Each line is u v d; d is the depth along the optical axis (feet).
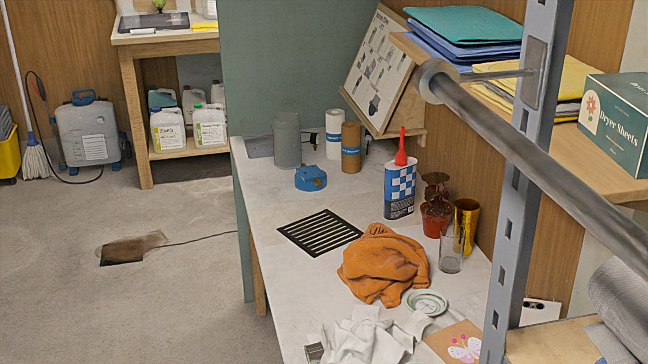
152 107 11.634
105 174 12.580
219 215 11.109
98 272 9.655
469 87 3.665
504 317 1.860
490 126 1.204
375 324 4.185
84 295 9.160
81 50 12.315
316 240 5.568
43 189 12.056
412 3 6.374
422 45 4.356
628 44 3.360
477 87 3.545
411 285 4.989
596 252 3.860
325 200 6.222
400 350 4.073
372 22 7.193
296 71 7.537
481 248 5.475
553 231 4.309
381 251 4.878
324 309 4.756
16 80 12.292
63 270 9.714
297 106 7.748
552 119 1.699
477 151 5.319
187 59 12.874
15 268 9.778
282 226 5.805
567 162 2.784
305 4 7.193
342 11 7.330
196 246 10.251
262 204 6.173
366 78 6.940
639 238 0.843
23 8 11.733
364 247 4.866
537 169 1.051
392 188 5.696
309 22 7.300
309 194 6.339
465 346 4.360
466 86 3.681
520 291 1.971
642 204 2.839
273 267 5.242
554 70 1.630
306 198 6.267
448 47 3.940
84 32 12.175
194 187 12.044
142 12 12.128
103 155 12.527
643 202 2.835
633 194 2.567
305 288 4.986
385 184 5.725
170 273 9.607
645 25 3.220
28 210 11.357
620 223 0.877
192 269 9.691
